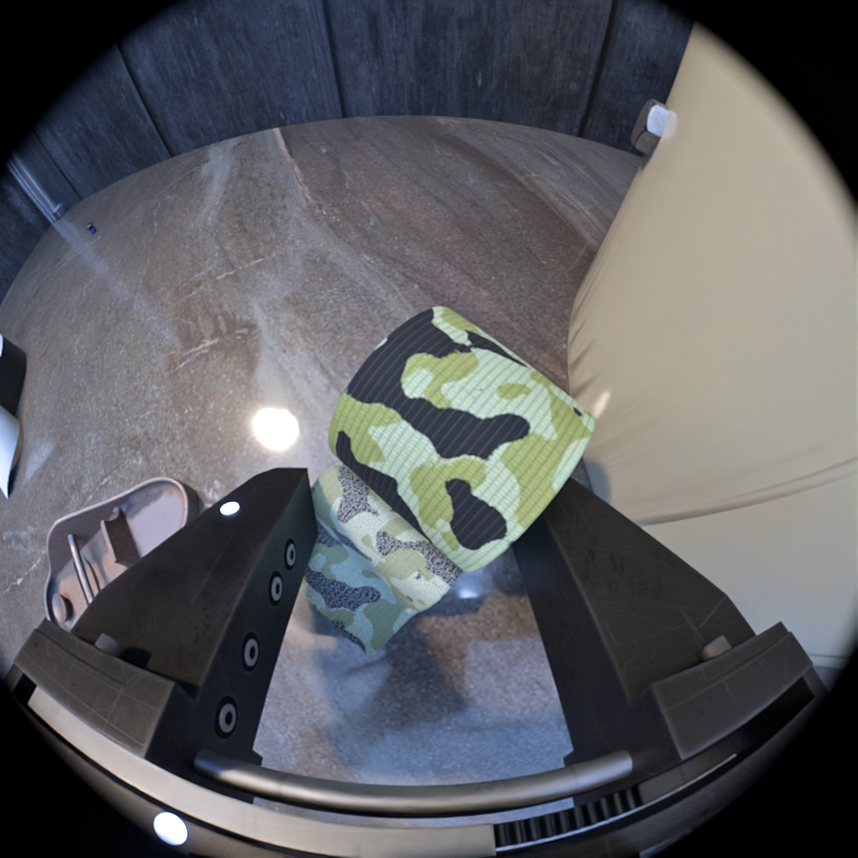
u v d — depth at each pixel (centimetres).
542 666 9.8
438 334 7.7
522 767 8.3
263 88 18.2
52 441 13.0
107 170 22.1
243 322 14.6
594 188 18.0
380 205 17.1
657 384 7.3
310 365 13.7
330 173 18.6
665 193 5.8
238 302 15.1
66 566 10.2
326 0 10.6
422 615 10.6
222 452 12.6
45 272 19.6
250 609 5.4
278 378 13.6
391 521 9.5
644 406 8.0
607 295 9.7
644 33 9.1
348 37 14.3
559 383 13.2
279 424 12.9
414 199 17.2
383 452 7.6
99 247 18.9
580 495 8.4
